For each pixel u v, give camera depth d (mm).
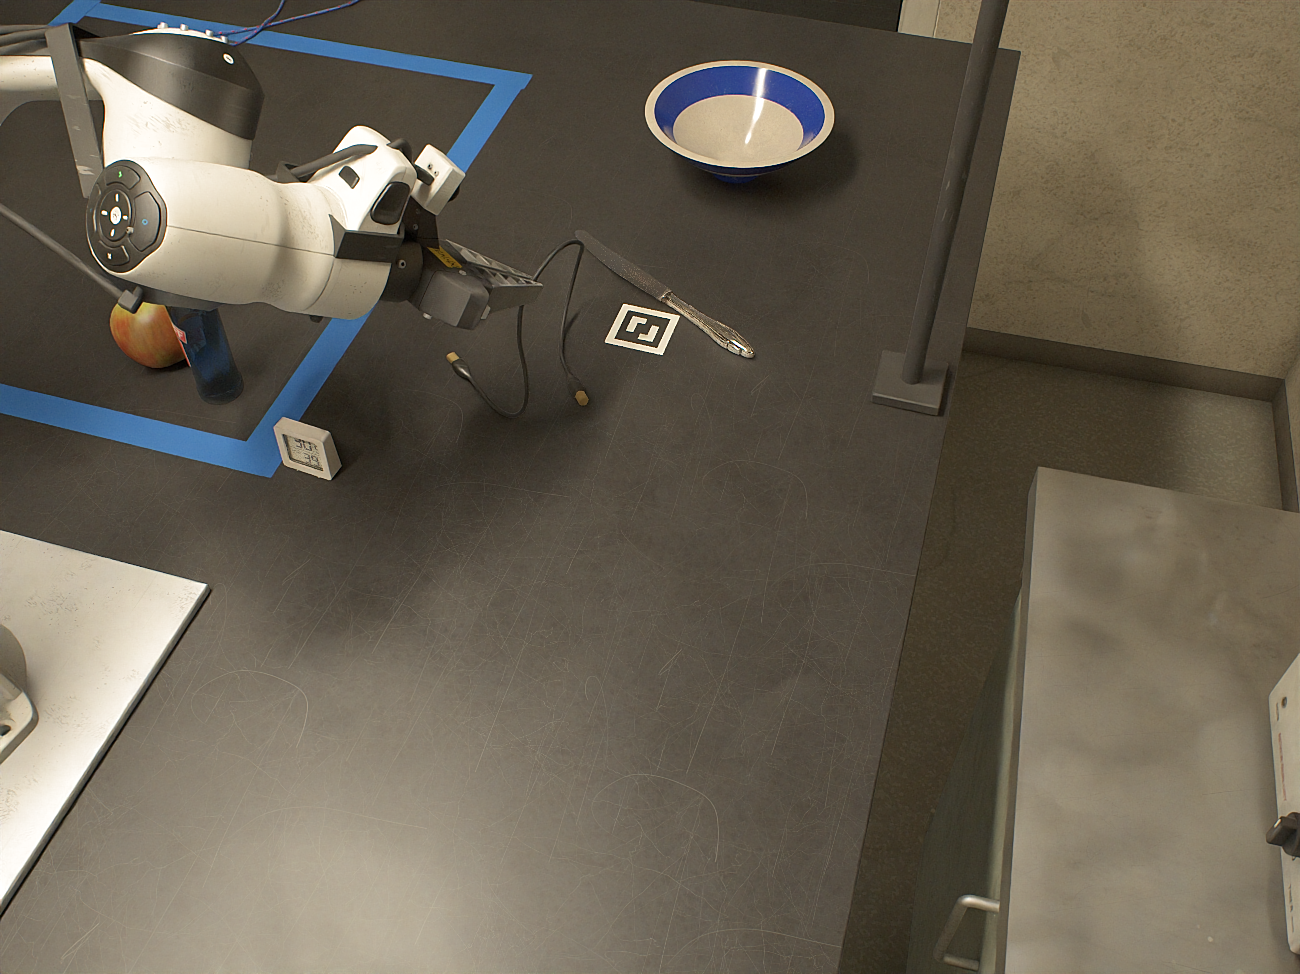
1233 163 2025
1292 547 1044
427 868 838
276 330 1183
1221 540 1049
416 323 1189
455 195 908
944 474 2240
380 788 876
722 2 2054
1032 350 2406
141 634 949
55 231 1279
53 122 1406
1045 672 965
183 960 798
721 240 1271
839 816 863
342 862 841
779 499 1048
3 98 886
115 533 1024
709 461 1075
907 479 1062
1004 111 1422
